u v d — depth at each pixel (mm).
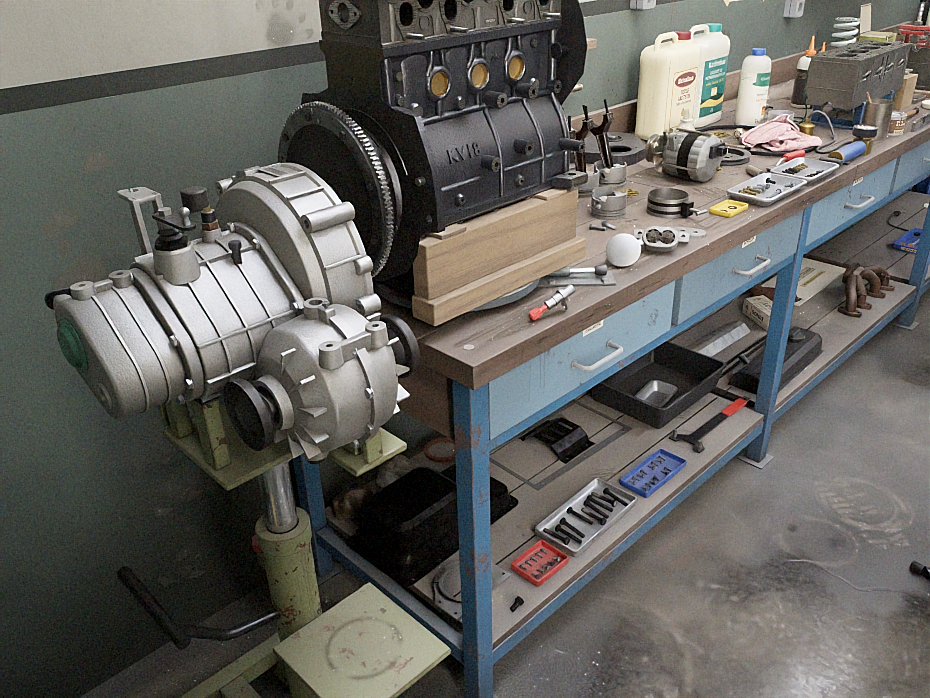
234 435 1239
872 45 2523
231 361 1063
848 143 2304
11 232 1357
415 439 2288
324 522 1996
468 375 1256
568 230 1490
